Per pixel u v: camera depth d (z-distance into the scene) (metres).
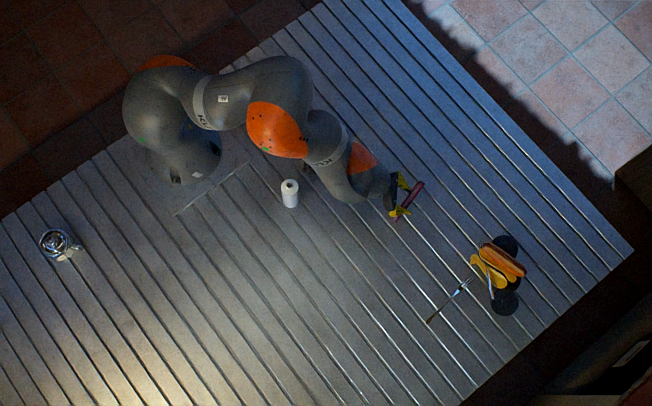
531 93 2.933
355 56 2.168
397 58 2.167
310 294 1.935
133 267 1.954
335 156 1.586
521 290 1.945
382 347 1.892
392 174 1.910
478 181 2.044
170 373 1.866
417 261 1.979
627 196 2.795
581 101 2.923
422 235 1.991
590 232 1.999
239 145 2.054
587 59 2.986
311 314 1.918
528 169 2.057
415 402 1.861
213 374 1.867
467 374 1.874
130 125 1.646
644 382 1.651
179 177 2.010
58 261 1.931
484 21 3.038
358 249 1.976
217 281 1.944
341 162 1.614
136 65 2.956
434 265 1.964
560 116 2.901
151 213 2.005
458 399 1.853
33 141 2.844
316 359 1.881
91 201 2.013
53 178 2.796
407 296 1.936
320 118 1.546
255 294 1.934
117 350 1.884
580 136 2.874
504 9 3.058
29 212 2.001
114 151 2.062
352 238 1.998
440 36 3.014
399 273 1.956
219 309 1.920
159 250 1.971
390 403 1.859
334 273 1.954
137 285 1.951
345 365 1.877
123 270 1.953
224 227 1.993
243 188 2.030
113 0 3.054
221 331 1.902
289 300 1.941
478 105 2.133
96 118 2.879
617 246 1.987
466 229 1.998
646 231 2.750
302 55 2.167
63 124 2.869
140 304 1.923
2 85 2.922
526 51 2.994
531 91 2.938
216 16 3.034
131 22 3.023
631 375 2.229
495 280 1.919
